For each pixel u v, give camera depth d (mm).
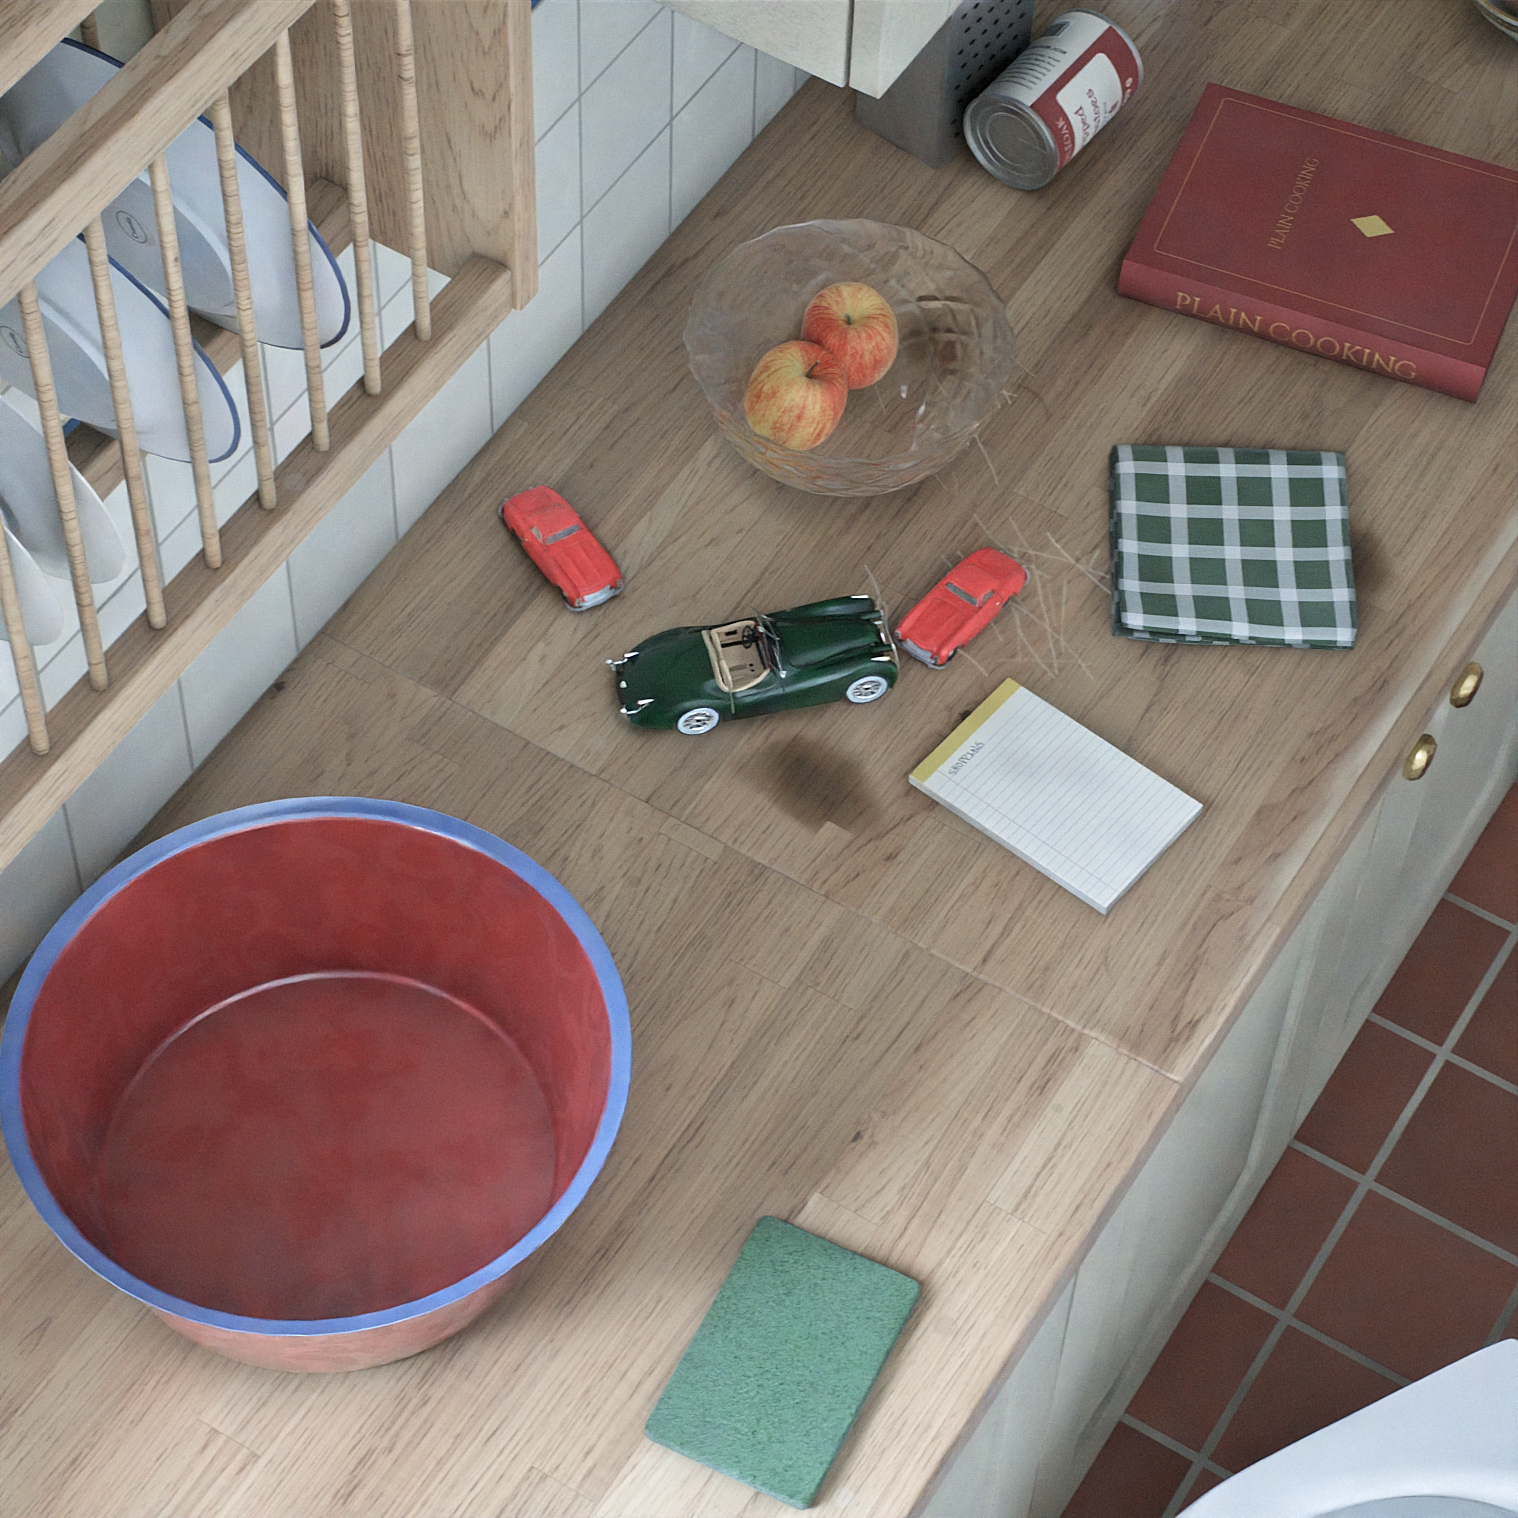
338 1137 2143
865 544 2417
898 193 2603
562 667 2351
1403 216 2556
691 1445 2032
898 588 2397
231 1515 2010
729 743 2320
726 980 2218
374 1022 2188
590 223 2445
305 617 2334
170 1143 2137
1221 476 2447
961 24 2522
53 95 1665
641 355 2507
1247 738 2336
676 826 2282
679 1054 2187
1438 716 2726
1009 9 2568
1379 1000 3309
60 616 1601
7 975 2199
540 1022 2149
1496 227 2553
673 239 2570
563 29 2278
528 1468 2031
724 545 2413
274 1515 2011
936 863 2272
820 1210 2129
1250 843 2289
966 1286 2104
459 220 1835
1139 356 2521
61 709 1674
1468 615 2399
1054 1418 2603
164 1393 2051
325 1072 2168
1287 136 2598
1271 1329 3116
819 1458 2030
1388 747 2335
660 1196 2131
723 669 2304
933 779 2299
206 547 1712
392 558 2398
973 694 2349
